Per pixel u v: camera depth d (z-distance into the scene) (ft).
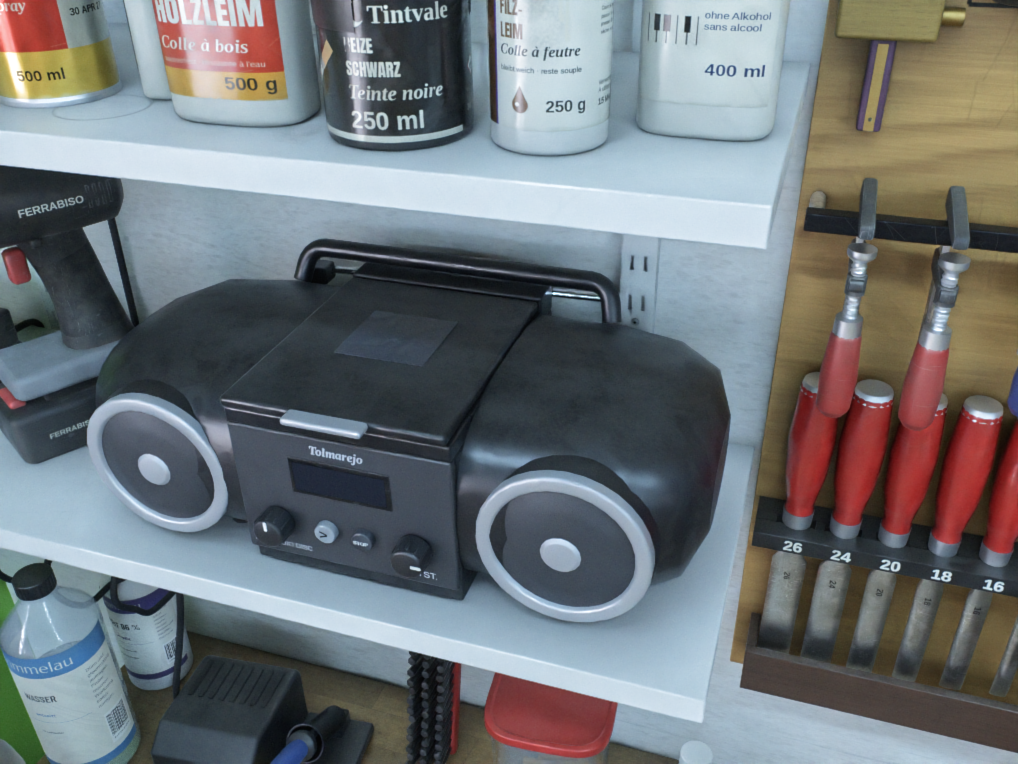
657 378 1.860
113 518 2.191
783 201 2.107
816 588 2.434
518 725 2.674
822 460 2.193
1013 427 2.056
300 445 1.801
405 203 1.394
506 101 1.384
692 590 1.965
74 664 2.835
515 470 1.719
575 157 1.405
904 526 2.229
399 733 3.239
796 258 2.096
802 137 2.025
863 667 2.517
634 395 1.808
